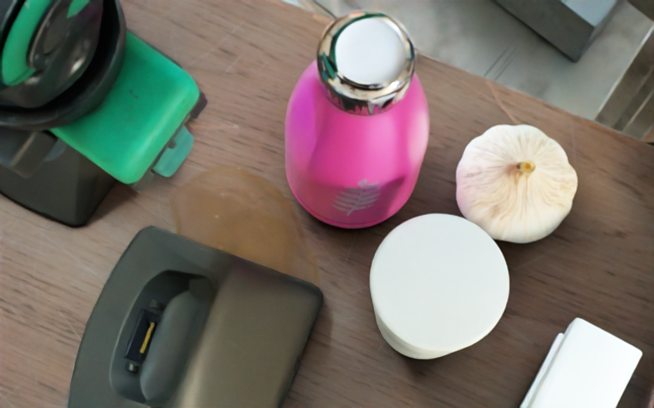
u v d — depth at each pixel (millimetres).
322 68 664
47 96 576
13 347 855
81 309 856
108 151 625
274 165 863
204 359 783
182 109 634
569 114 865
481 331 743
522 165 811
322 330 855
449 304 744
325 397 851
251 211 861
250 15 871
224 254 809
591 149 863
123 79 624
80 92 600
